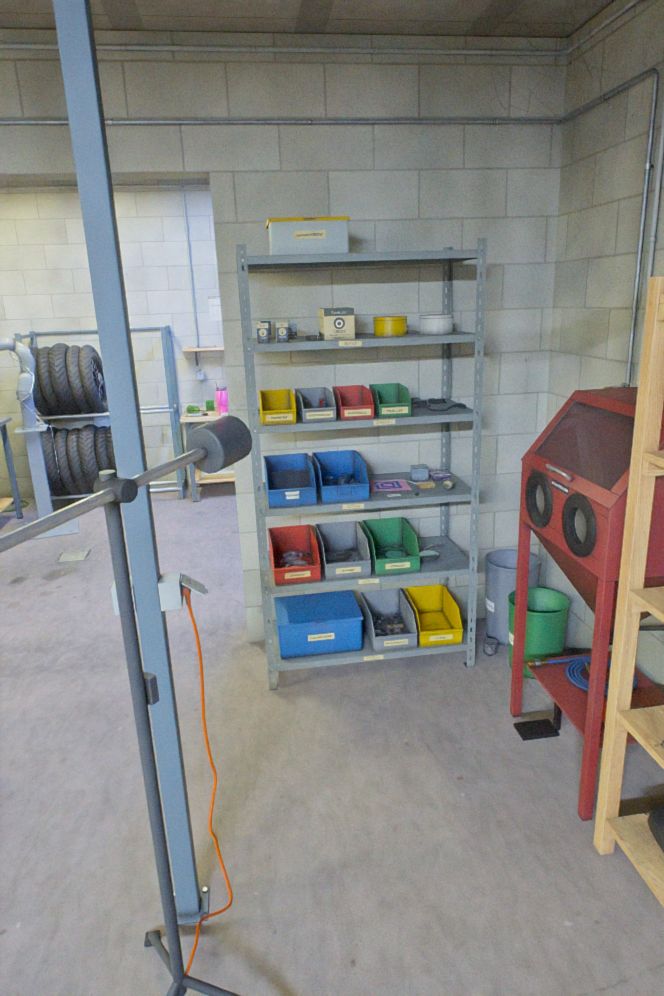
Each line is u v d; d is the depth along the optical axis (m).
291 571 2.811
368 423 2.656
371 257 2.475
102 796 2.335
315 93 2.686
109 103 2.589
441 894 1.904
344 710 2.770
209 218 5.632
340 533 3.146
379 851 2.060
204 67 2.602
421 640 3.007
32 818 2.246
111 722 2.748
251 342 2.495
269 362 2.965
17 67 2.511
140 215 5.547
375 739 2.582
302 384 3.015
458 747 2.518
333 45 2.647
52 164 2.619
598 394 2.235
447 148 2.820
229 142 2.690
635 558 1.730
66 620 3.662
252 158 2.719
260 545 2.732
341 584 2.841
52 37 2.500
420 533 3.316
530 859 2.010
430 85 2.741
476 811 2.204
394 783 2.345
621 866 1.974
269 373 2.979
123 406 1.441
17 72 2.515
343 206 2.824
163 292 5.745
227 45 2.592
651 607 1.660
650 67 2.257
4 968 1.737
